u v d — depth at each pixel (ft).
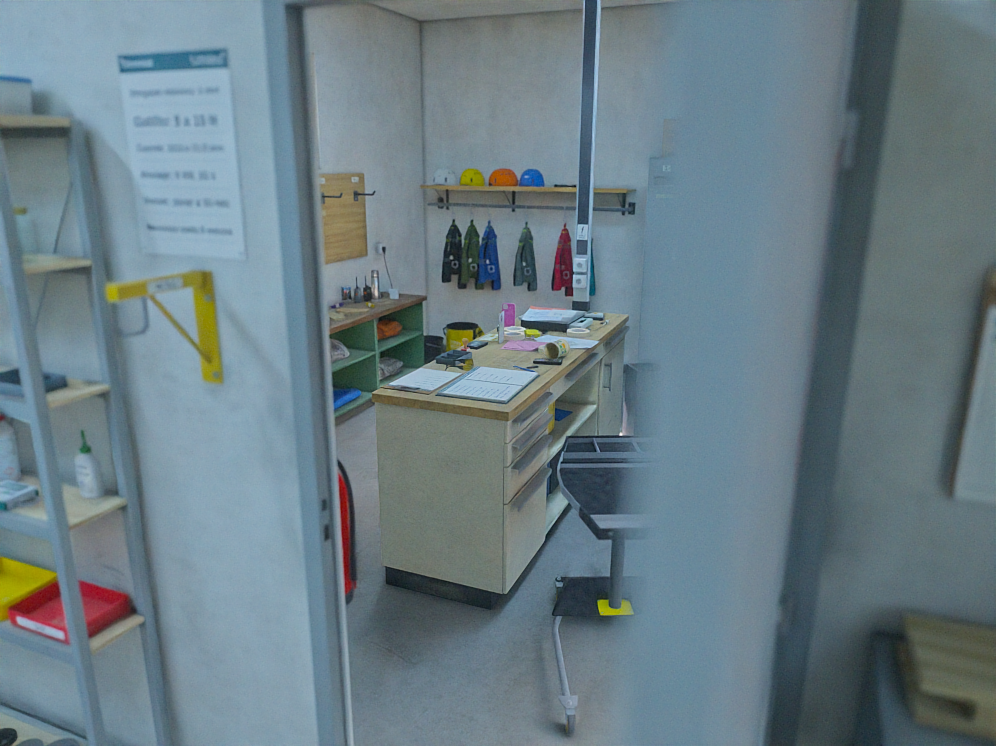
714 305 0.791
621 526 7.525
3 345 6.462
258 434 5.569
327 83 17.659
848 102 3.666
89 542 6.713
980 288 3.527
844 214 3.669
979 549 3.827
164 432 5.959
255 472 5.683
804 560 4.199
